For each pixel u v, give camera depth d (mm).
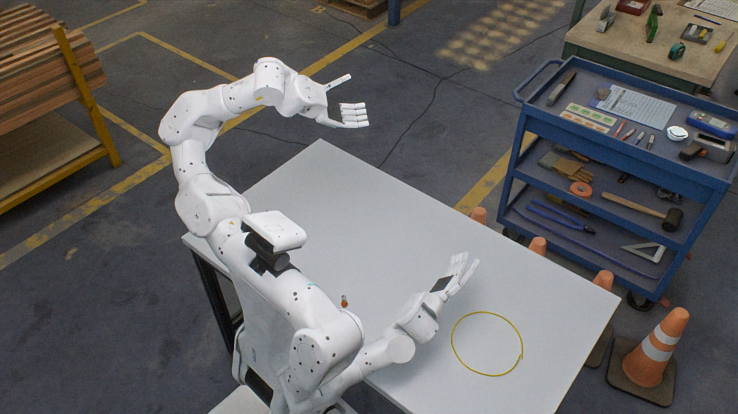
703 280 2762
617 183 2536
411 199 2044
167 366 2435
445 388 1515
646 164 2144
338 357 1184
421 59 4289
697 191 2075
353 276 1790
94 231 3011
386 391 1509
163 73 4156
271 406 1502
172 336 2543
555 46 4425
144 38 4540
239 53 4362
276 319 1281
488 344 1612
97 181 3299
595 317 1676
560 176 2571
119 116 3767
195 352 2484
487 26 4664
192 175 1411
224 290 2727
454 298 1728
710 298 2684
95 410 2294
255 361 1497
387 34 4575
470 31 4607
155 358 2463
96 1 5033
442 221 1964
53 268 2829
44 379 2393
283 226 1231
